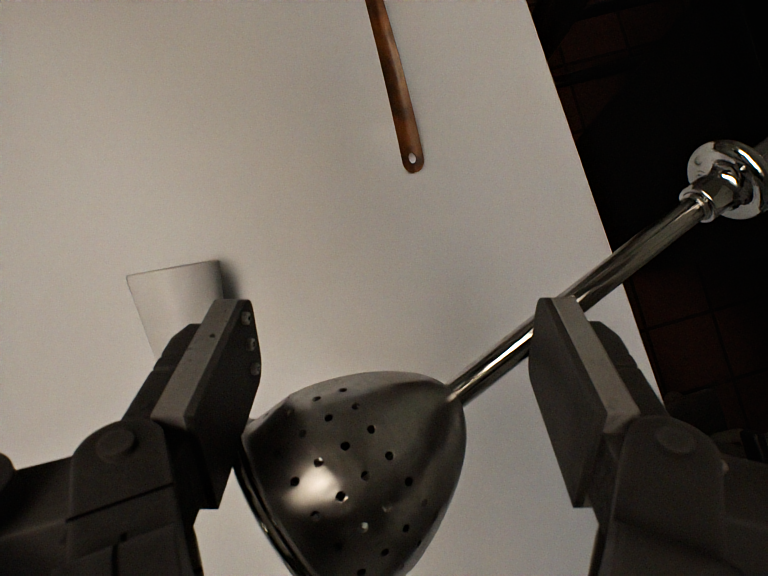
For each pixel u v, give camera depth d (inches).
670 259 36.43
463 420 4.51
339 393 4.26
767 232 26.50
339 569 3.71
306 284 16.33
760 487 2.89
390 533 3.81
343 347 16.24
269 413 4.38
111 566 2.11
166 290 13.63
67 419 15.74
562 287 16.66
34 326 15.90
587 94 48.37
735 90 25.72
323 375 16.15
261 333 16.16
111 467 2.79
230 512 15.73
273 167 16.56
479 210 16.74
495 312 16.52
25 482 2.95
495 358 4.69
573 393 3.59
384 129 16.81
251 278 16.28
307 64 16.86
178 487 3.10
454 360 16.35
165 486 2.68
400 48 17.03
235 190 16.46
